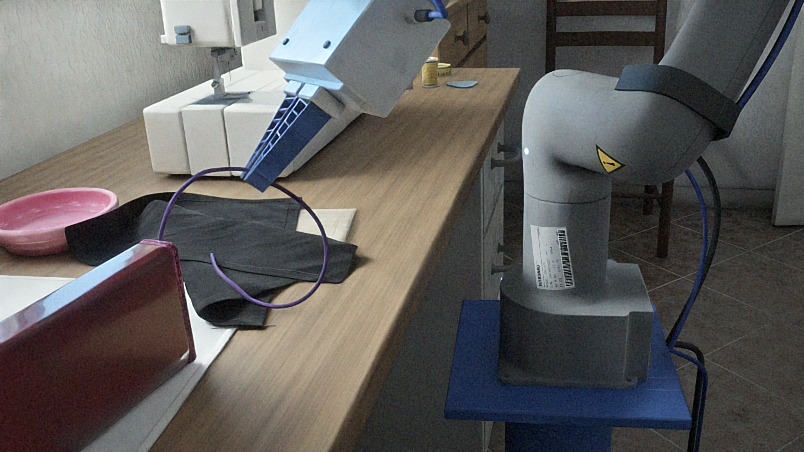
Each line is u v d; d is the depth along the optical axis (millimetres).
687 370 1760
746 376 1723
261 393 457
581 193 657
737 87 566
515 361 726
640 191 2770
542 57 2684
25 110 988
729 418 1583
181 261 622
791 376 1713
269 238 655
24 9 976
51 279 623
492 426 1603
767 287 2128
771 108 2566
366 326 528
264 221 718
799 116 2380
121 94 1197
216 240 667
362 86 490
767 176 2654
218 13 786
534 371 711
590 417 659
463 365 744
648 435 1546
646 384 698
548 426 733
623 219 2663
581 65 2663
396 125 1059
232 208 756
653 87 553
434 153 920
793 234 2467
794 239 2429
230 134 830
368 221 717
